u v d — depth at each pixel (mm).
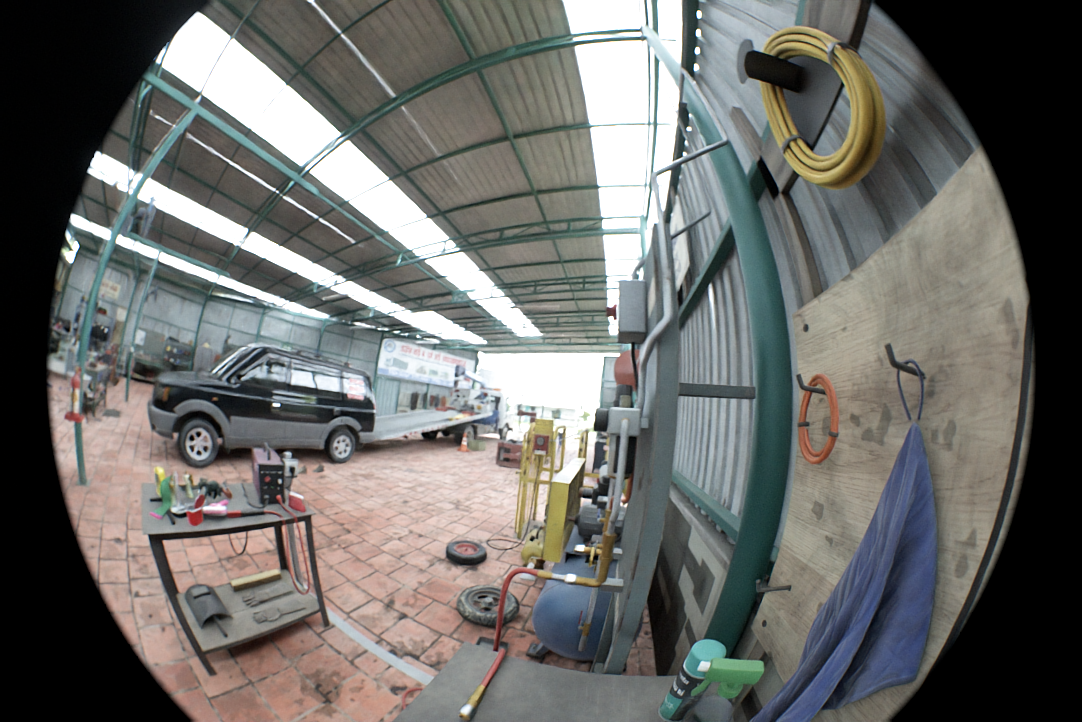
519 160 2913
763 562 422
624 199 3666
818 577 181
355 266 5452
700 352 1577
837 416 215
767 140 332
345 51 991
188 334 4447
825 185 196
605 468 1739
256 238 3570
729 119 710
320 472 3274
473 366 15374
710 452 1246
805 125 197
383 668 673
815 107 150
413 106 1983
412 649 882
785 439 471
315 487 2679
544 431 2820
